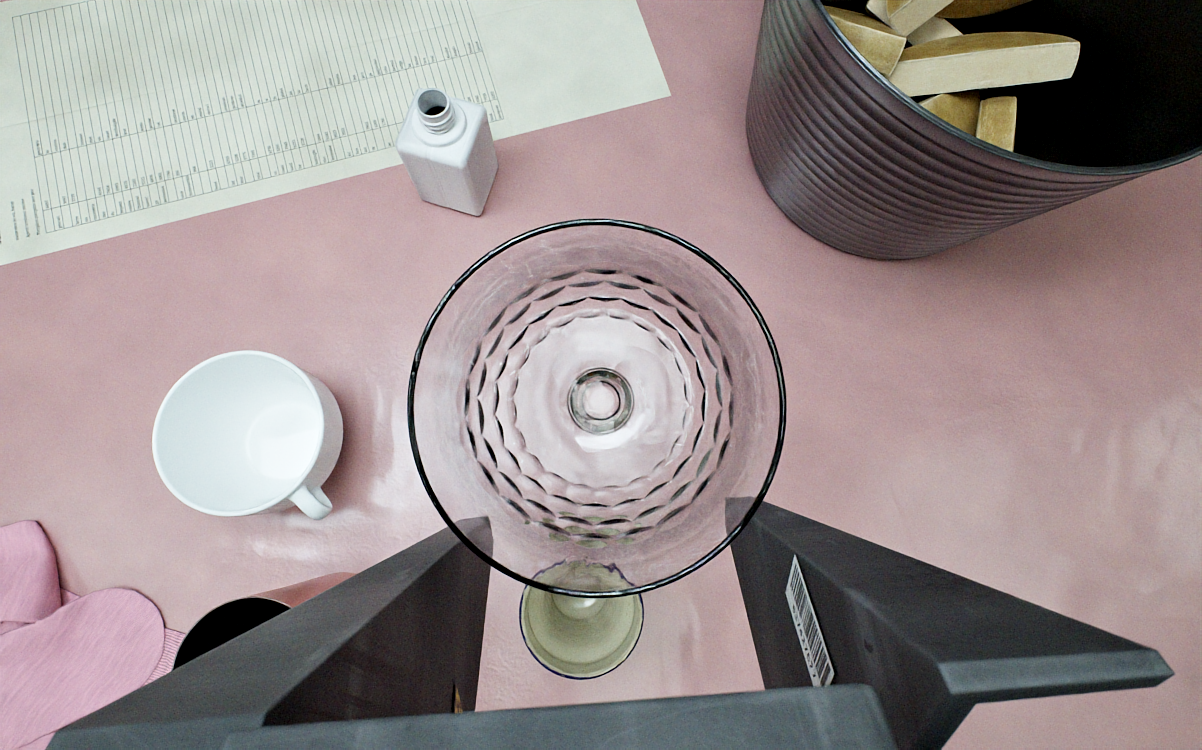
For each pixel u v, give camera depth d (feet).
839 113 1.319
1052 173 1.151
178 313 1.763
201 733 0.173
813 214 1.747
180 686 0.202
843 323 1.847
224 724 0.175
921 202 1.414
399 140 1.570
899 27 1.711
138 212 1.816
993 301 1.883
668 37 2.017
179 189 1.836
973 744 1.630
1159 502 1.782
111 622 1.573
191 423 1.529
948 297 1.879
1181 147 1.288
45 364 1.717
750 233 1.892
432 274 1.820
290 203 1.844
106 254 1.787
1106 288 1.909
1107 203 1.968
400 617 0.286
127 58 1.913
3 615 1.467
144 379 1.721
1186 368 1.868
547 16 2.011
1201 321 1.901
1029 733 1.642
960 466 1.777
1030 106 1.861
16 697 1.506
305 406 1.704
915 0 1.641
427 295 1.806
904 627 0.201
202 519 1.655
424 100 1.530
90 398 1.704
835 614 0.255
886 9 1.698
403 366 1.762
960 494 1.761
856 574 0.262
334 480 1.690
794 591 0.310
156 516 1.651
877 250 1.779
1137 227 1.956
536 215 1.872
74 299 1.757
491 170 1.820
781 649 0.350
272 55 1.938
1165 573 1.742
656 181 1.912
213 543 1.644
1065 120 1.744
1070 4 1.693
